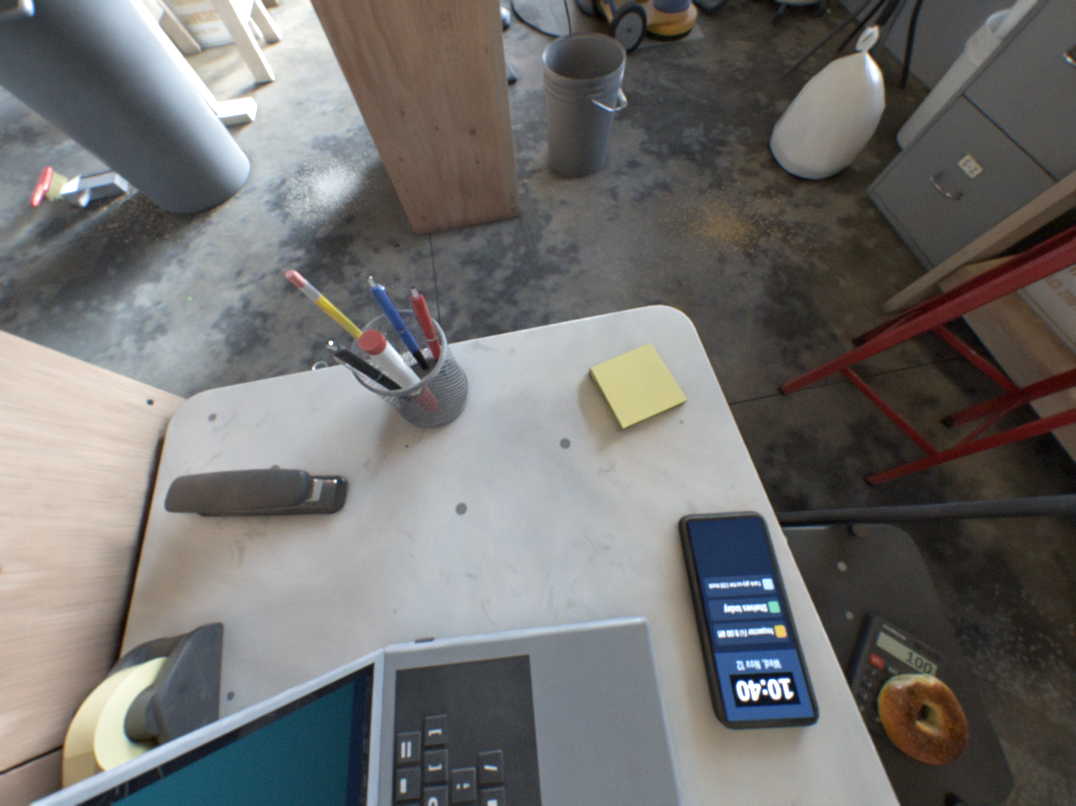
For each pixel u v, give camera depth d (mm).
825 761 260
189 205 1526
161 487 356
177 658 266
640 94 1747
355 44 901
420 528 332
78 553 299
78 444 314
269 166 1659
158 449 379
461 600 308
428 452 358
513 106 1752
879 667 493
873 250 1340
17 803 243
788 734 267
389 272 1395
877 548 564
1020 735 815
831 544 569
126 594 327
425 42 923
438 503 339
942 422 1084
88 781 140
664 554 315
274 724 201
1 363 277
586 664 274
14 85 1091
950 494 1012
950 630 520
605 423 362
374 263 1415
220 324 1335
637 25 1759
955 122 1141
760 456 1073
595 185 1527
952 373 1146
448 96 1042
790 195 1460
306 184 1603
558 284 1340
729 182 1501
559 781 250
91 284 1434
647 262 1362
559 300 1313
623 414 354
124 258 1479
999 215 1084
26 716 254
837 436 1086
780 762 261
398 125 1085
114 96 1174
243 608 313
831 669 280
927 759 441
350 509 341
